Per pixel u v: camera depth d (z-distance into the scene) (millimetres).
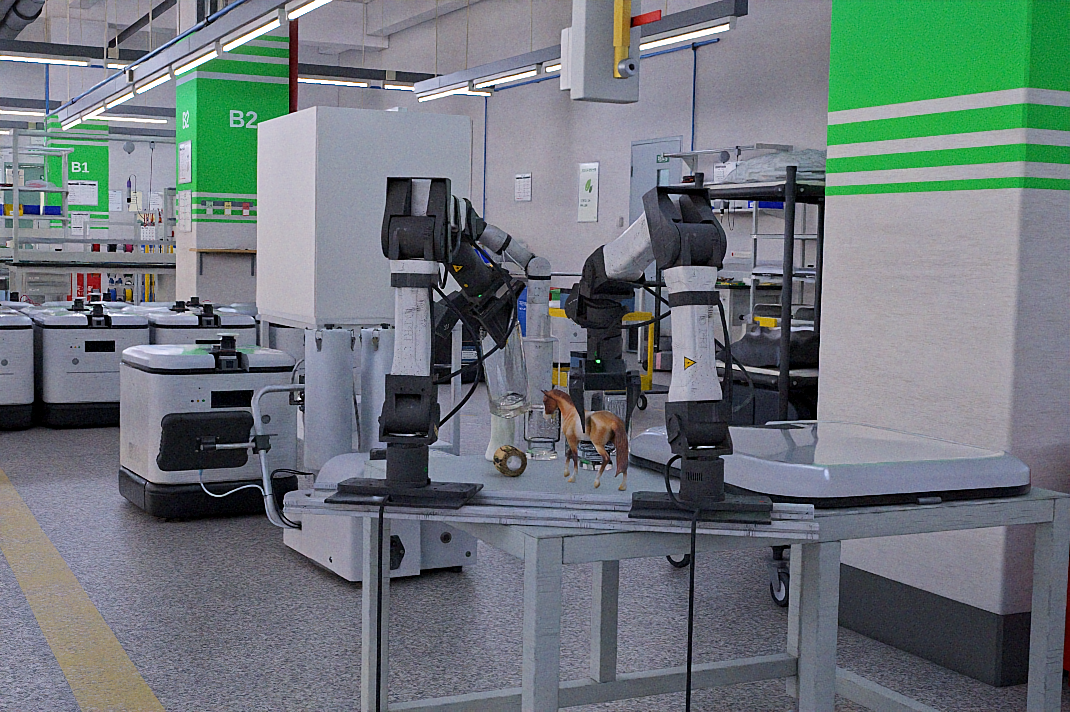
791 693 3008
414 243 2070
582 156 14930
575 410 2359
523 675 1967
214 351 5125
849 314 3739
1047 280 3244
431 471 2456
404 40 19616
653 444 2518
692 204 2084
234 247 10850
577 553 1951
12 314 7364
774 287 11533
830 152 3801
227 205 10775
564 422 2371
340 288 5247
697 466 2002
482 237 5686
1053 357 3271
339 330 4492
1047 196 3224
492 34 16956
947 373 3408
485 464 2550
